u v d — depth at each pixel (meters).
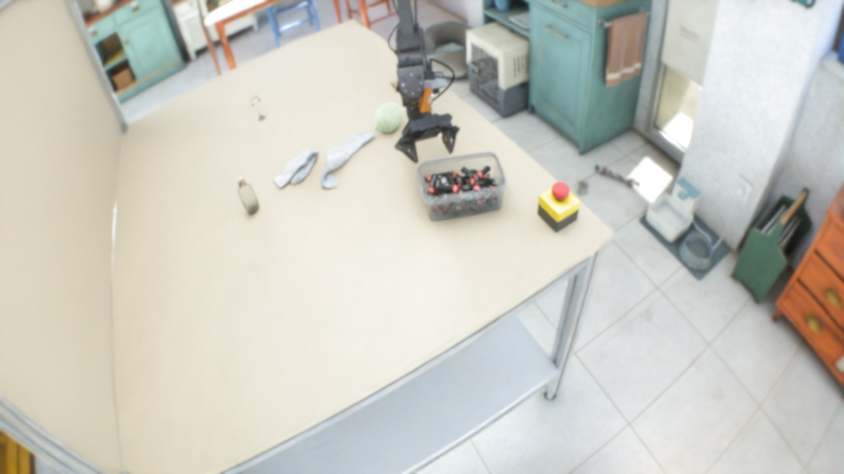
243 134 1.382
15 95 0.718
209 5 2.642
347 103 1.397
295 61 1.687
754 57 1.264
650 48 2.008
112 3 3.237
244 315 0.909
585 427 1.381
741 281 1.608
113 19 3.294
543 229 0.948
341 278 0.939
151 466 0.697
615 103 2.155
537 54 2.246
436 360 0.849
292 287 0.941
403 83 0.950
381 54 1.602
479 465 1.364
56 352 0.639
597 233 0.918
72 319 0.749
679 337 1.517
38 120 0.827
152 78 3.843
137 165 1.396
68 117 1.038
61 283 0.752
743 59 1.320
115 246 1.128
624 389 1.438
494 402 1.262
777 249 1.338
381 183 1.117
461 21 3.591
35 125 0.805
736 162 1.552
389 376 0.780
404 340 0.823
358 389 0.770
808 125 1.284
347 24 1.865
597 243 0.901
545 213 0.943
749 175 1.505
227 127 1.433
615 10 1.761
